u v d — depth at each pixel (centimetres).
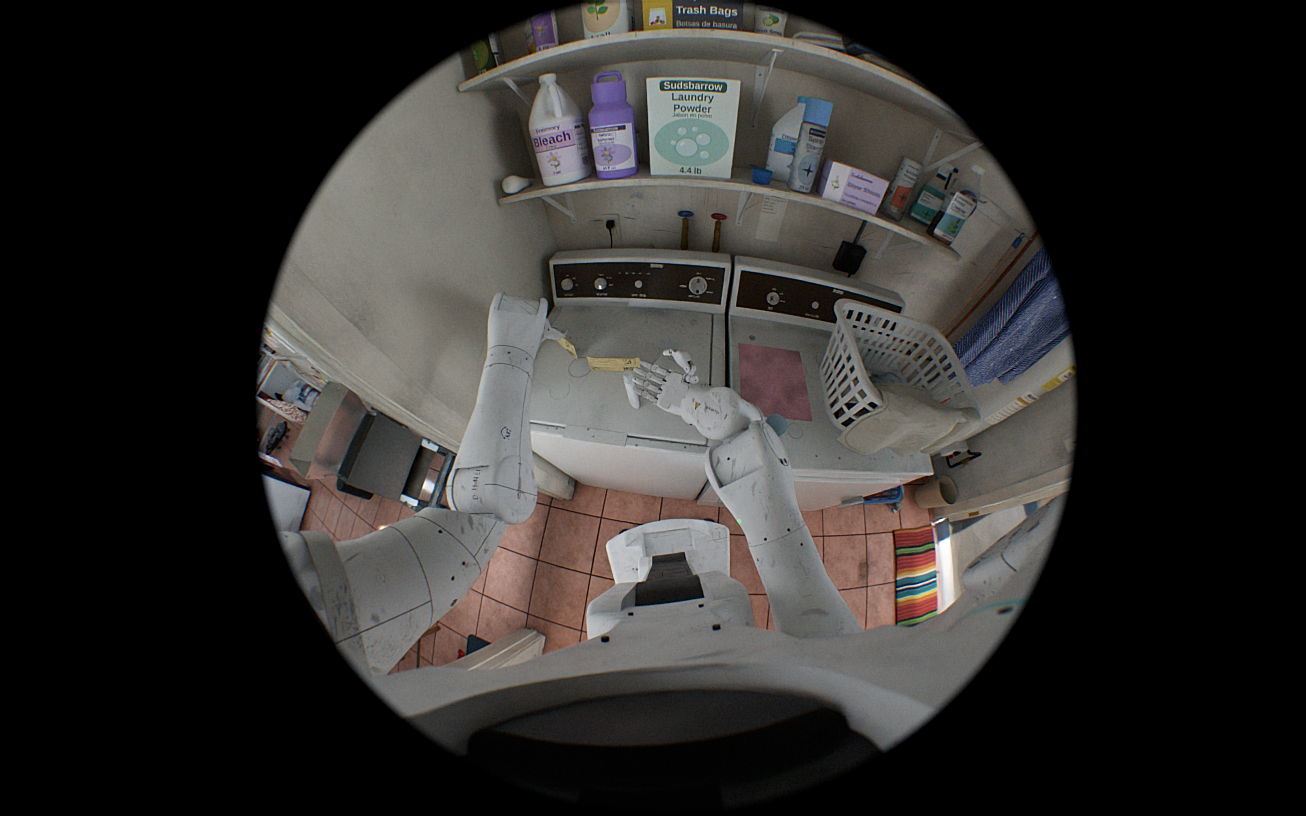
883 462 59.7
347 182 16.0
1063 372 34.9
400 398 39.3
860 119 37.6
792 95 38.3
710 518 125.6
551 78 30.3
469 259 53.3
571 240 93.1
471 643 92.8
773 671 6.3
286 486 93.8
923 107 21.2
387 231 28.2
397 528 13.0
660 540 105.7
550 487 115.8
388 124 16.7
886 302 73.9
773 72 33.8
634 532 104.3
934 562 106.5
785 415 67.8
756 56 27.0
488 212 54.0
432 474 147.0
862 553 119.4
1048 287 21.7
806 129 35.1
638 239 91.5
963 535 111.6
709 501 122.3
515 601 110.5
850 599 106.4
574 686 6.7
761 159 58.1
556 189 52.9
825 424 66.4
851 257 74.9
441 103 23.8
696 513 138.9
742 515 28.9
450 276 48.6
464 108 29.8
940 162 33.7
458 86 24.3
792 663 6.0
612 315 88.6
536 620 106.0
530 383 35.5
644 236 90.1
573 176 51.9
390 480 83.6
